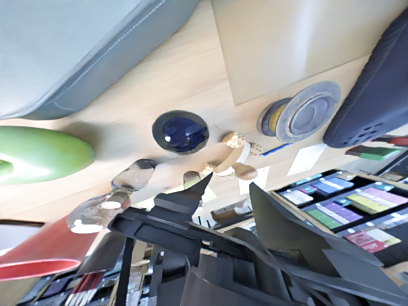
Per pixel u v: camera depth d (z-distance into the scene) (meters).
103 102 0.108
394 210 1.038
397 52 0.120
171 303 0.118
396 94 0.132
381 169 3.157
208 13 0.087
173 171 0.193
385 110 0.144
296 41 0.112
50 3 0.052
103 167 0.155
